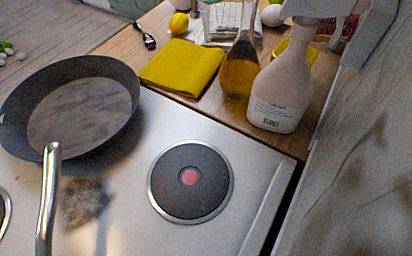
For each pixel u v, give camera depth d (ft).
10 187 1.329
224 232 1.185
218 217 1.228
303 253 0.632
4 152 1.465
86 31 7.429
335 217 0.540
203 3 2.523
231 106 1.659
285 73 1.146
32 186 1.332
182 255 1.125
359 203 0.455
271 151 1.456
